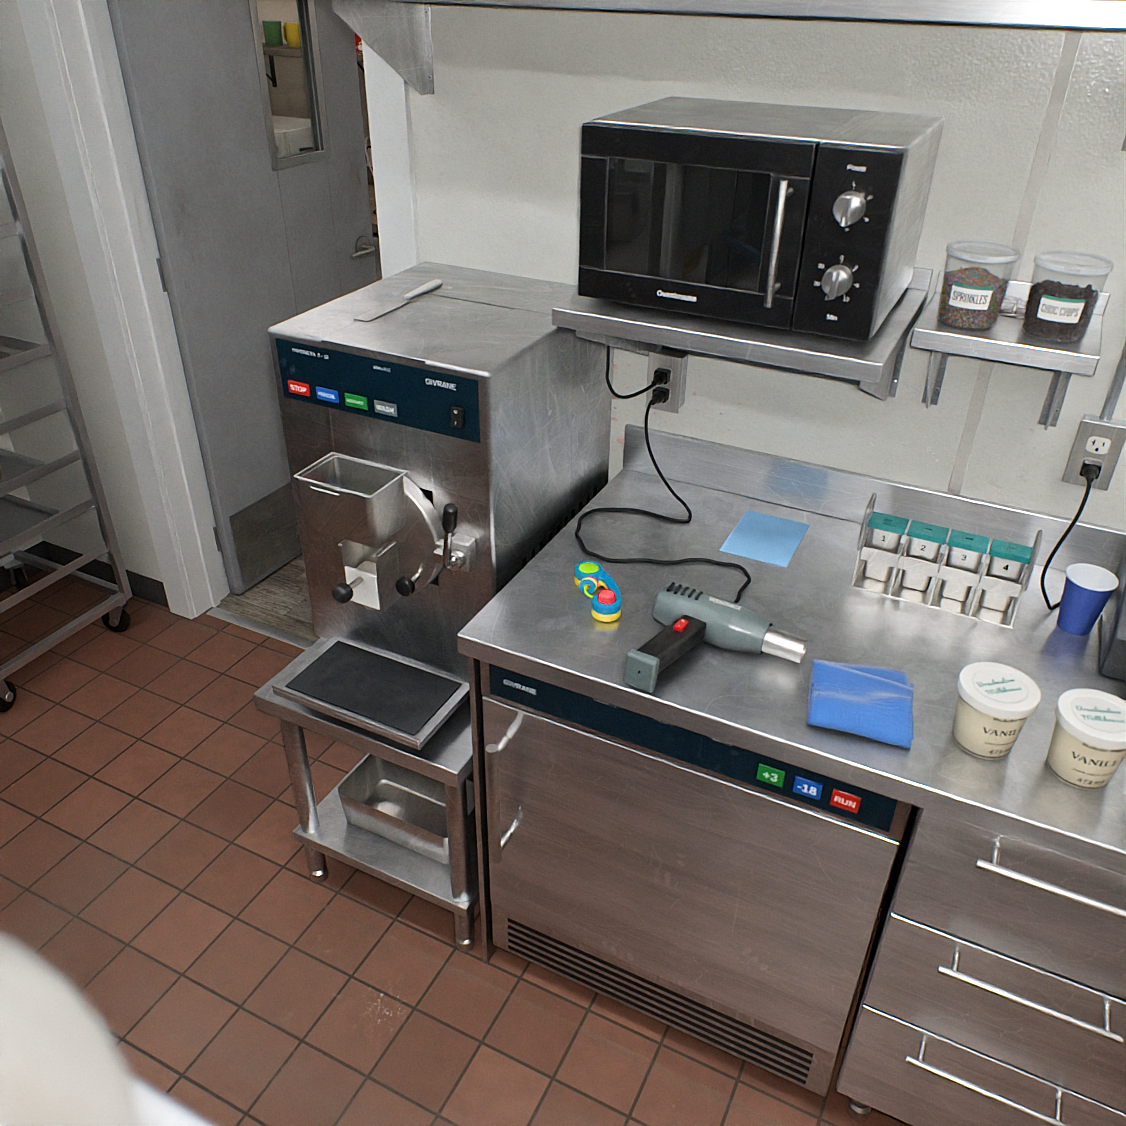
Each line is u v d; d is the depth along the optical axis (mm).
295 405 1728
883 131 1355
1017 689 1303
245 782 2503
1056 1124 1429
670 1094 1833
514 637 1555
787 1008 1689
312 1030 1931
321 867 2211
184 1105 1803
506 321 1715
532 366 1633
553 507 1866
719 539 1824
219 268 2767
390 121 1927
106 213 2451
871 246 1300
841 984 1597
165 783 2496
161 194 2532
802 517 1900
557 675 1501
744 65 1601
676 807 1573
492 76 1806
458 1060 1883
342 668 1904
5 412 3051
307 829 2135
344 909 2176
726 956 1697
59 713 2718
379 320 1711
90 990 1999
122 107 2416
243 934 2117
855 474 1841
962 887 1349
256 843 2333
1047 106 1439
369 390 1630
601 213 1450
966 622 1607
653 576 1713
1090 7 1128
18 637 3013
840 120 1440
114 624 3008
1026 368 1629
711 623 1507
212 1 2512
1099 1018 1351
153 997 1987
